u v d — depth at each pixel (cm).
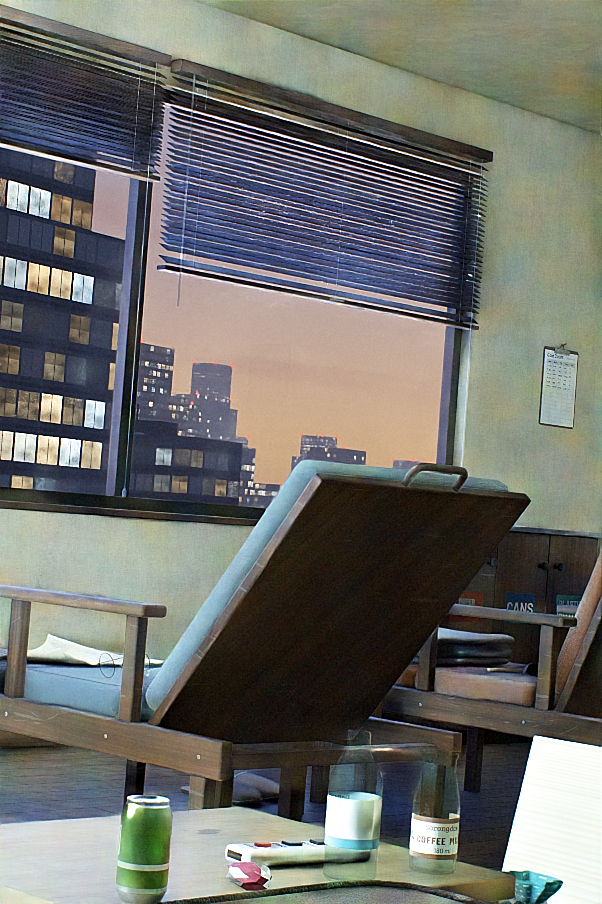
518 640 659.4
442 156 678.3
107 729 350.8
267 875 195.1
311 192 632.1
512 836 280.8
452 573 362.0
